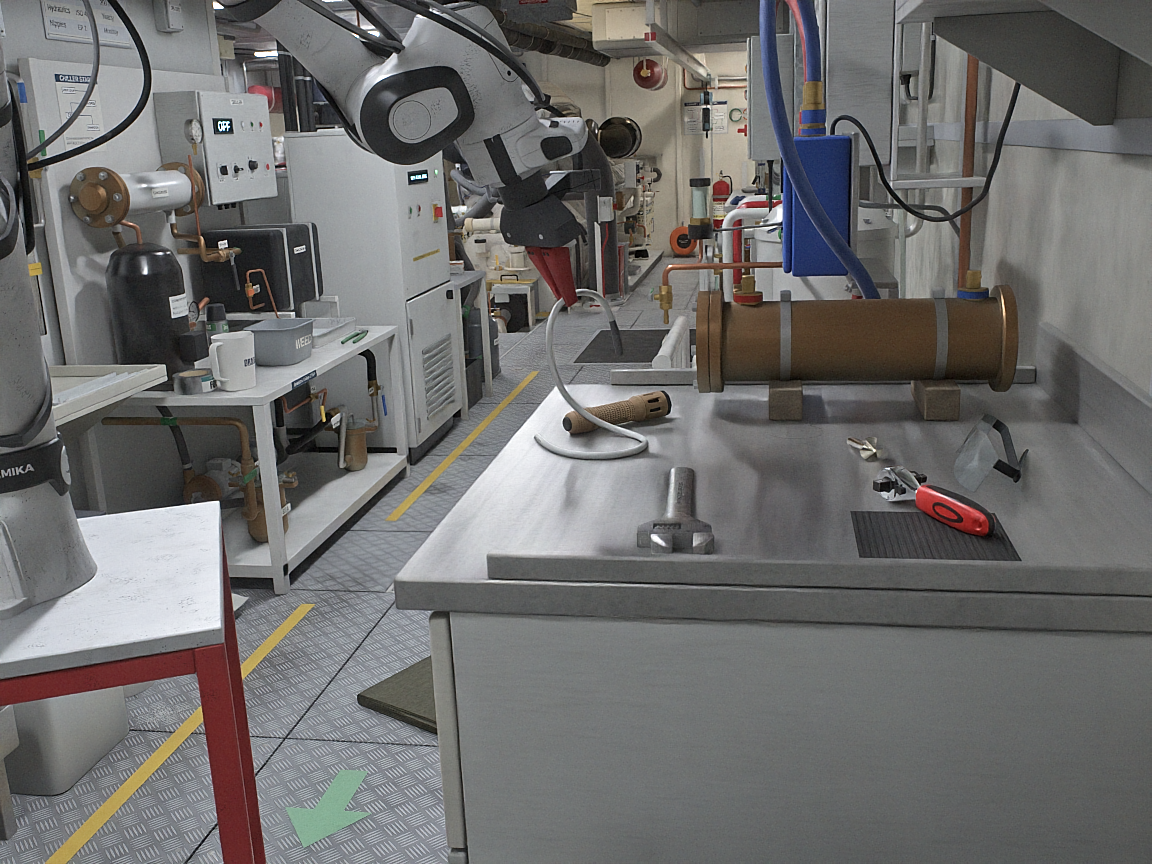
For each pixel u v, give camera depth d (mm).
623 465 1190
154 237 3559
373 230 4211
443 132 1113
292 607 3128
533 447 1275
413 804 2172
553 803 945
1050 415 1315
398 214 4190
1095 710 845
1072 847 876
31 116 2974
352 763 2325
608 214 8072
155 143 3563
